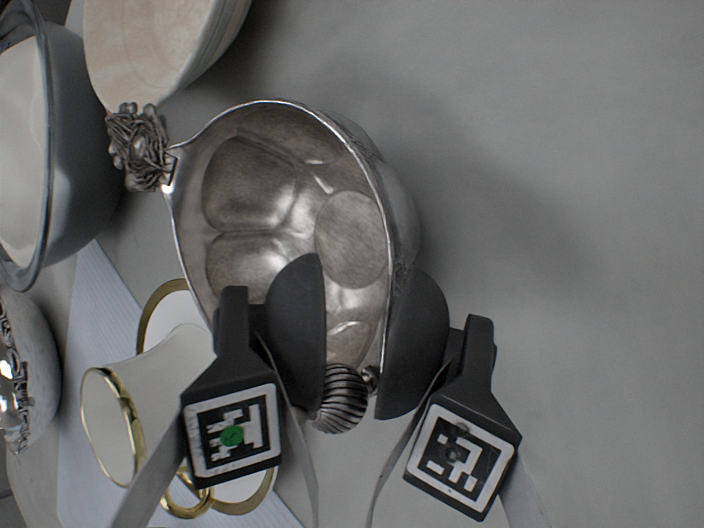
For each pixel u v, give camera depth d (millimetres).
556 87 162
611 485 165
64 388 518
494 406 97
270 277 233
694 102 135
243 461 100
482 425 95
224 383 93
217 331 120
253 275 232
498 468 94
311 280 116
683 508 149
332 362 133
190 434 92
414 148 201
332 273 225
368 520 83
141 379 240
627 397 160
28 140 281
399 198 155
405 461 224
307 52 230
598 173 158
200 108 289
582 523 173
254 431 100
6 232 306
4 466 1669
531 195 173
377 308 206
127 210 362
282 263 234
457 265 196
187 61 202
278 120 196
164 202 326
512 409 188
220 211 223
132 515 76
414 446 104
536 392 181
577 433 172
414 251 161
